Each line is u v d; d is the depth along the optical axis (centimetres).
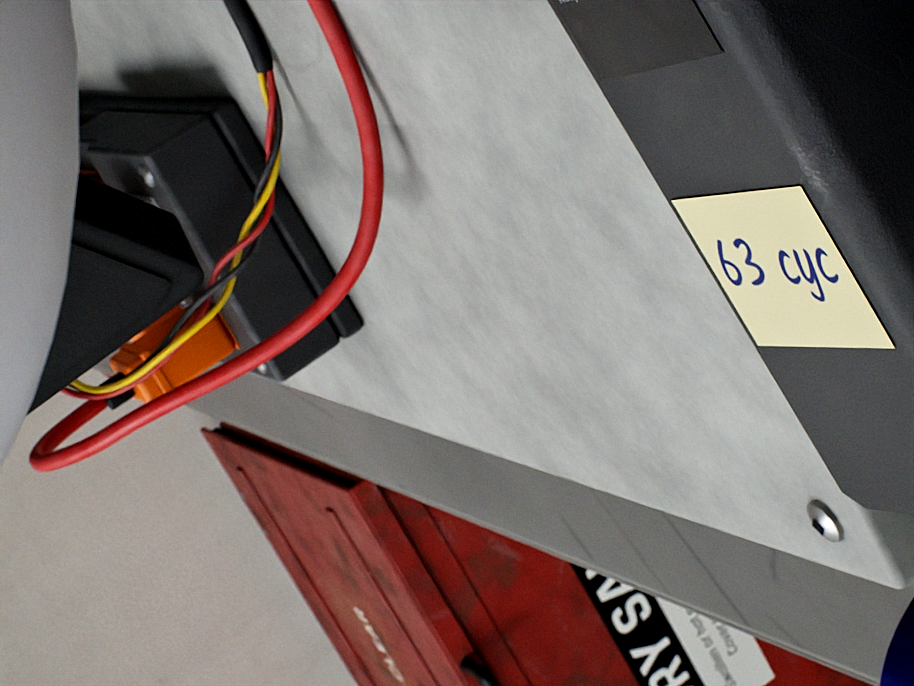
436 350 60.8
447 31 47.4
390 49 50.7
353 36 52.2
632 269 46.6
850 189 28.0
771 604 54.8
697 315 45.3
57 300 10.6
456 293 56.7
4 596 252.6
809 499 46.0
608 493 59.9
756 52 27.6
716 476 49.4
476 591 220.5
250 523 263.5
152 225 13.2
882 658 51.0
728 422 47.1
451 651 219.2
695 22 28.0
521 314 53.7
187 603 261.3
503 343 55.9
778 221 29.4
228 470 253.5
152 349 64.3
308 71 56.2
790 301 30.5
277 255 63.5
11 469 251.5
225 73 62.0
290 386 81.9
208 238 62.6
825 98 27.8
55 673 255.8
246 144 62.8
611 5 29.6
